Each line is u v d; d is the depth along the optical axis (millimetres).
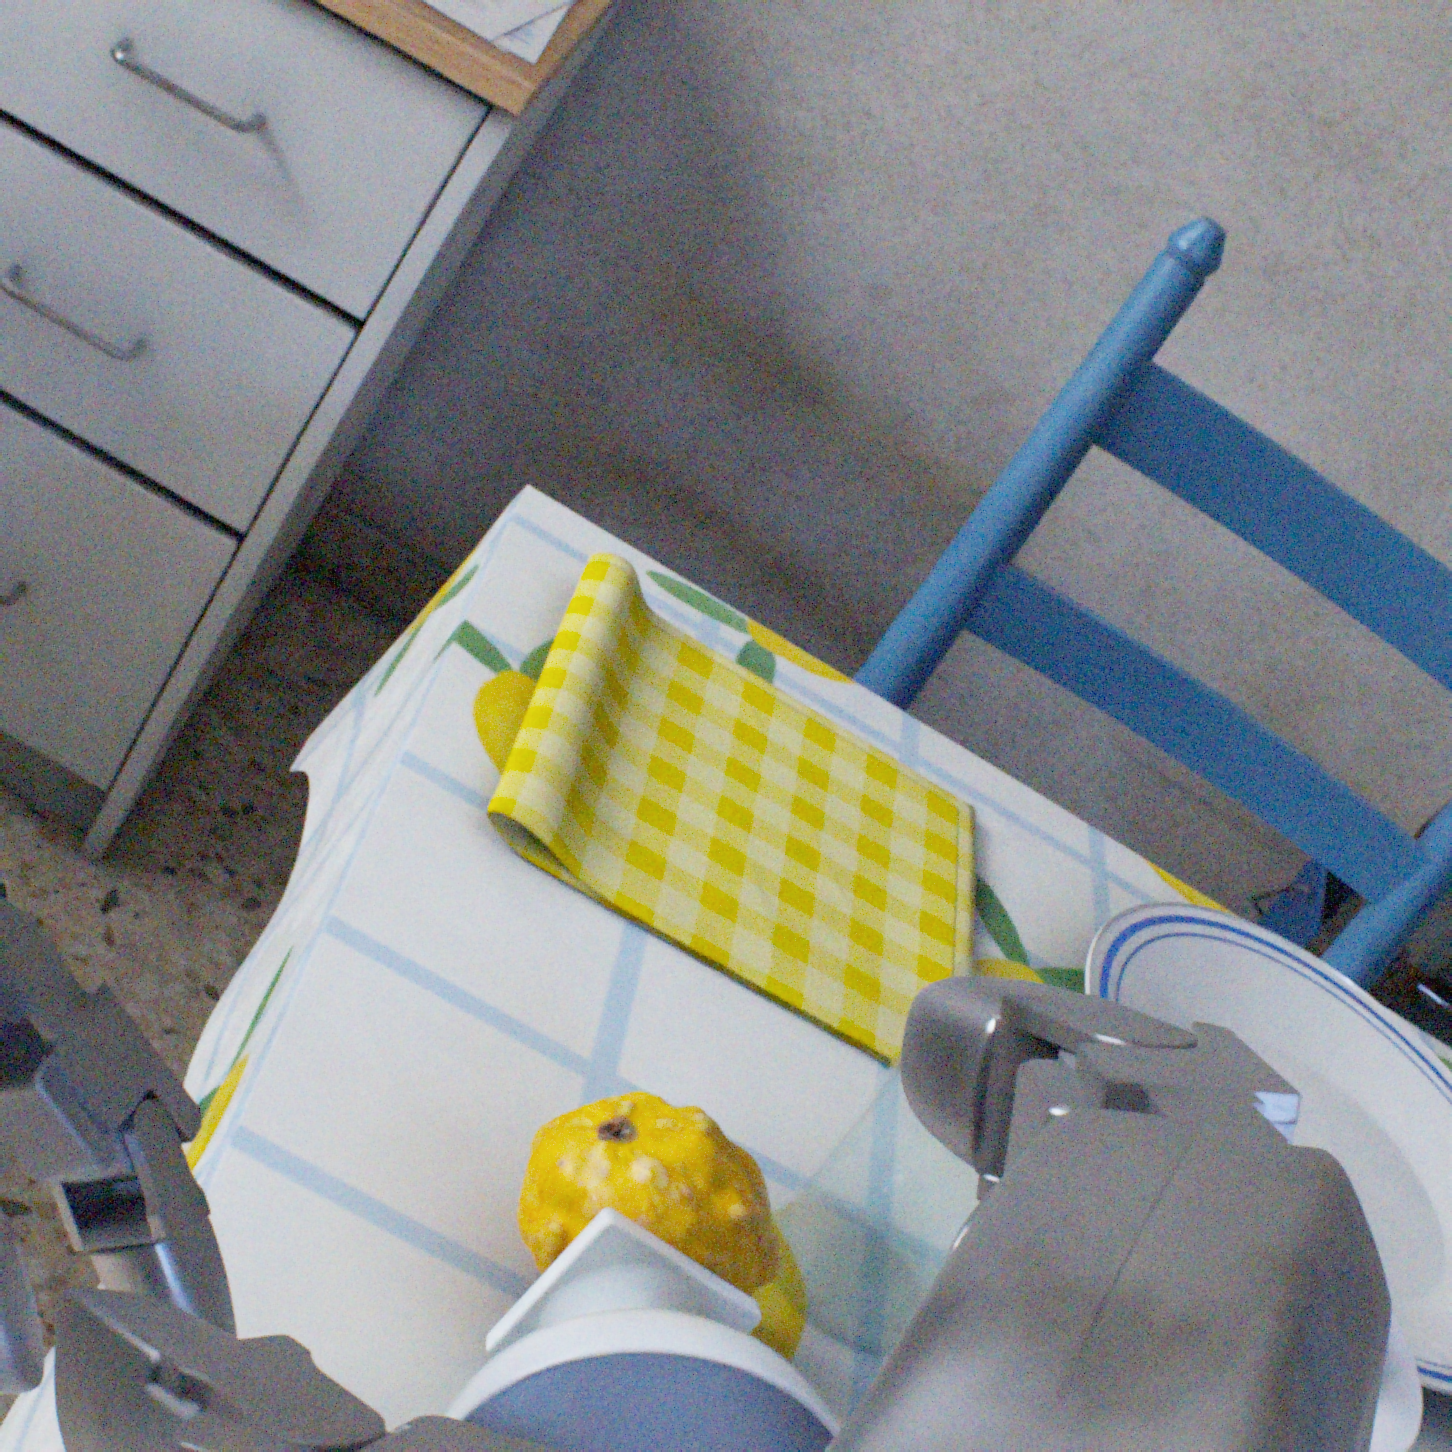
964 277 2097
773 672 934
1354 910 1853
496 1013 662
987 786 964
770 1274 573
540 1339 461
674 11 2003
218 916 1813
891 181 2060
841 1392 614
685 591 947
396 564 2294
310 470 1591
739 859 797
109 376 1571
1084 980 879
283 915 775
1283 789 1262
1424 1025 1894
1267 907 2392
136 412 1582
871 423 2179
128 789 1739
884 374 2153
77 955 1683
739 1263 560
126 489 1613
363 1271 551
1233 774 1265
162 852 1834
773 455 2206
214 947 1781
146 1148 404
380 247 1505
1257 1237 176
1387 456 2132
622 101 2050
